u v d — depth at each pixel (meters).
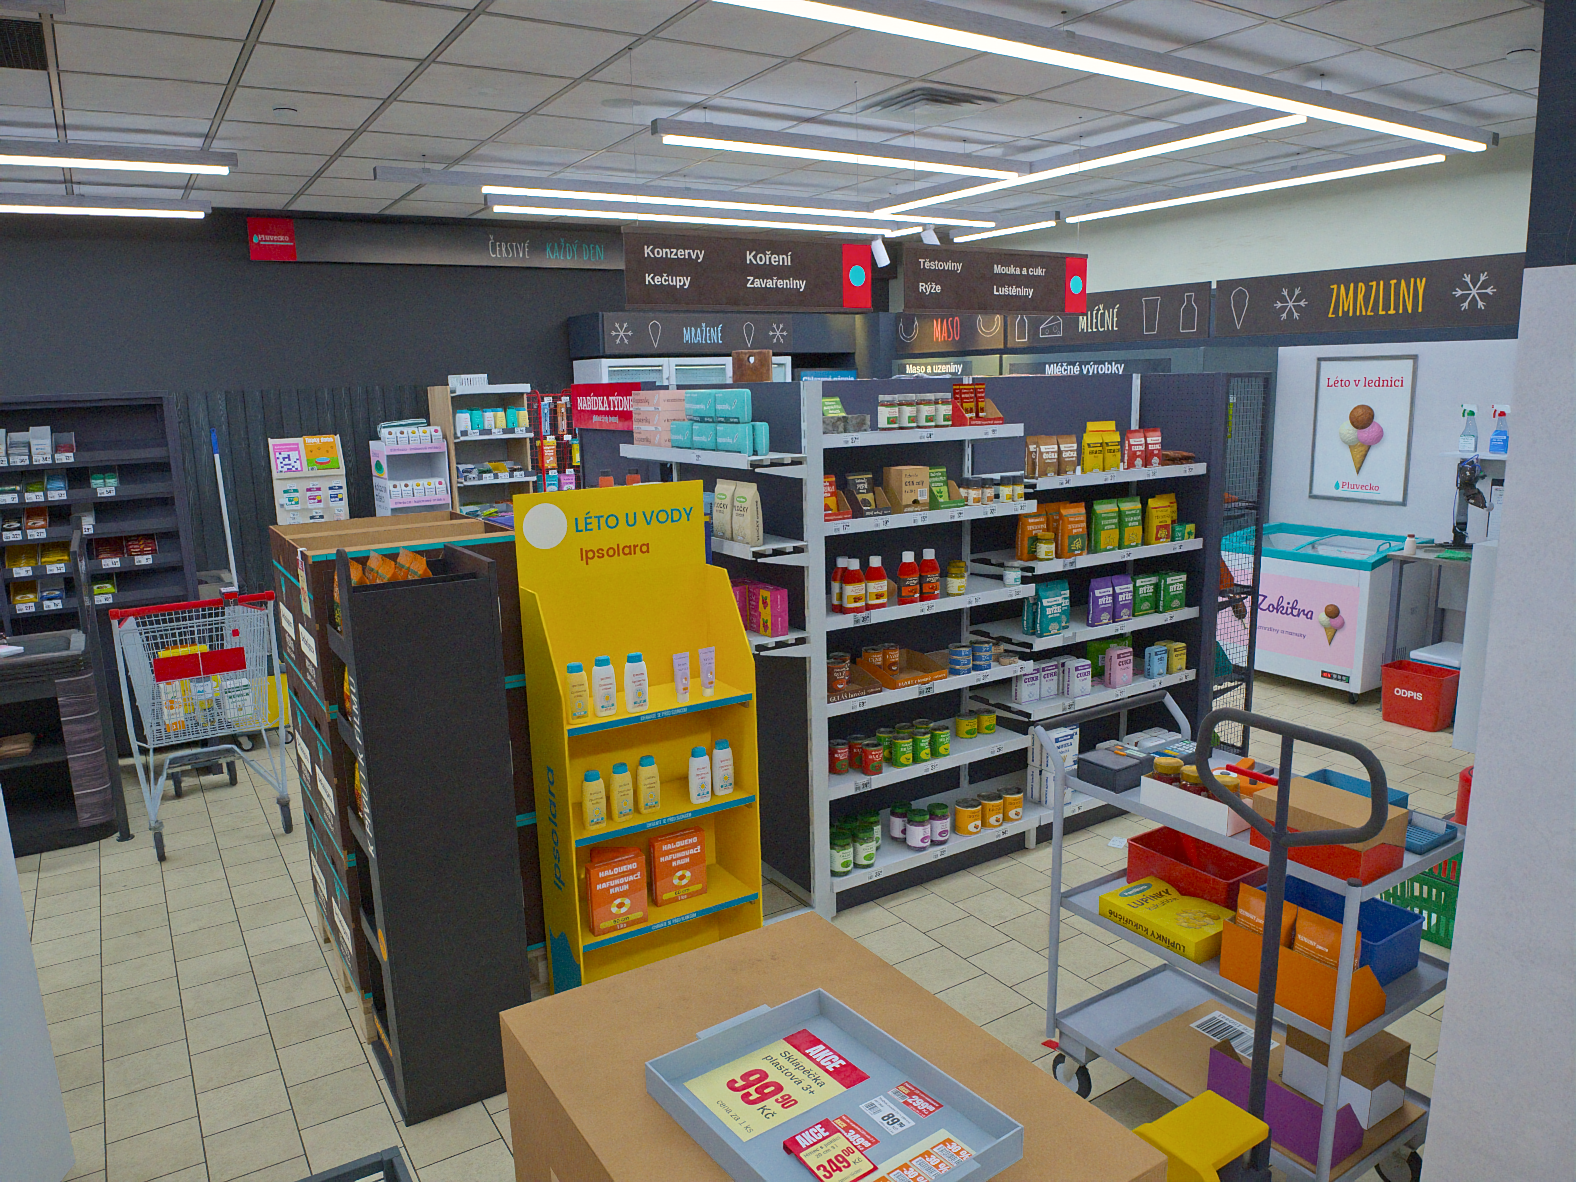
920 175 6.406
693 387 4.019
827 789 3.660
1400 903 3.694
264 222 7.042
